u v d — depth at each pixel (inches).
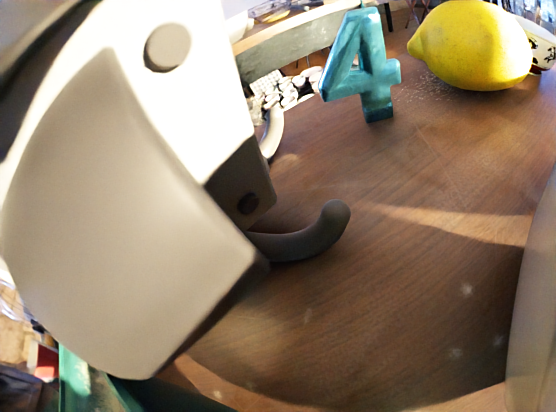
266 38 26.78
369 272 3.16
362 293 2.98
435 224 3.26
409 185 3.90
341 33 3.53
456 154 3.93
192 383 2.37
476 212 3.08
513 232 2.58
